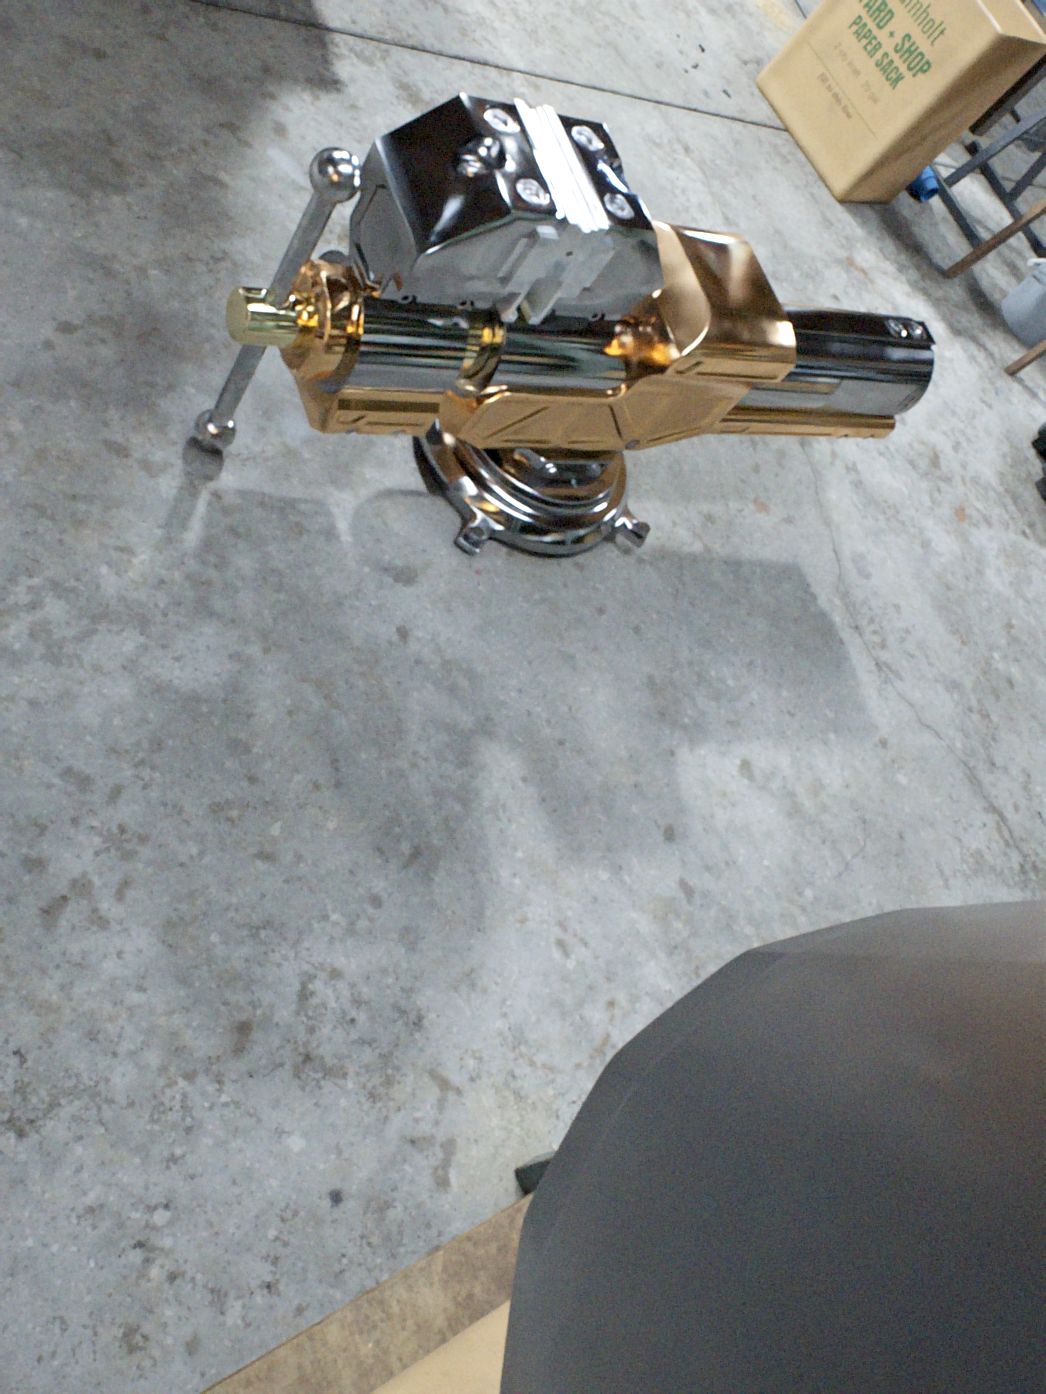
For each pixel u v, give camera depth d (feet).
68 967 3.965
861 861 6.392
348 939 4.560
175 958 4.170
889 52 9.599
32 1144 3.669
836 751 6.714
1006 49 9.245
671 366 5.257
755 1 11.350
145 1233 3.723
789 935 5.844
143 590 4.782
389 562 5.560
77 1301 3.543
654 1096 0.270
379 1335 3.201
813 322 6.045
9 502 4.641
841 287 9.493
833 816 6.439
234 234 6.017
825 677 6.980
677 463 7.171
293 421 5.645
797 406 6.252
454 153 4.330
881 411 6.689
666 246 5.388
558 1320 0.243
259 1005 4.254
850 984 0.236
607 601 6.256
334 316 4.607
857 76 9.820
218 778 4.578
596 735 5.764
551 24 8.901
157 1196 3.790
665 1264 0.195
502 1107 4.583
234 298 4.610
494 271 4.462
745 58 10.584
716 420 6.023
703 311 5.268
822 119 10.112
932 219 11.216
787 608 7.093
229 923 4.335
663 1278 0.192
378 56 7.459
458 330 4.873
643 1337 0.186
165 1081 3.963
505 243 4.340
